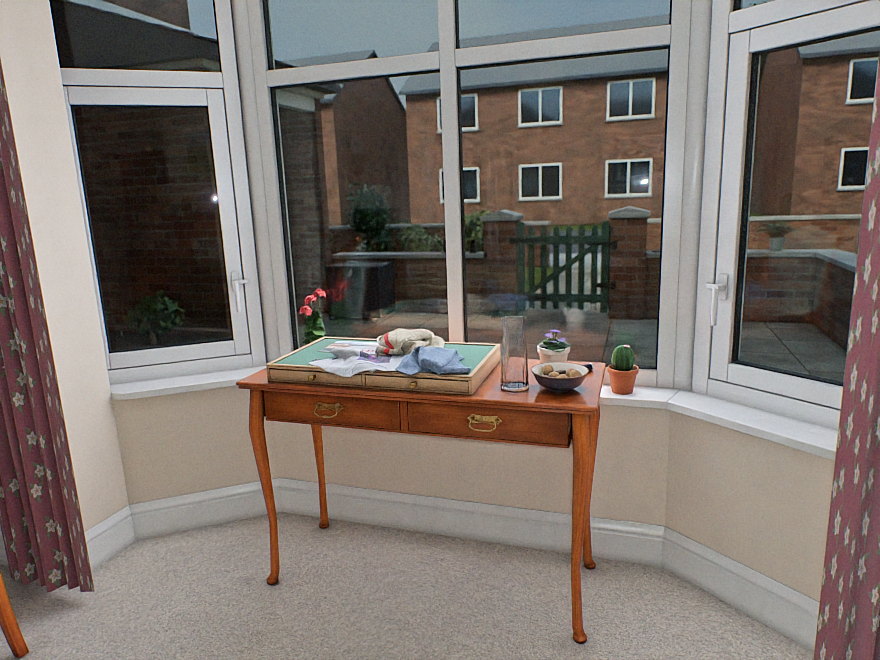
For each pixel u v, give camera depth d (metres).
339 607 1.936
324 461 2.443
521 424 1.675
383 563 2.158
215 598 2.003
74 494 1.931
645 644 1.730
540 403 1.613
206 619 1.904
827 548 1.256
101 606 1.985
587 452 1.617
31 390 1.863
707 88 1.837
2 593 1.742
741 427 1.740
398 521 2.373
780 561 1.740
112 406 2.261
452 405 1.728
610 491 2.097
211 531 2.411
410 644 1.765
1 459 1.961
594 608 1.886
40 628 1.892
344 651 1.747
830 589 1.271
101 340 2.206
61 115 2.026
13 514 2.005
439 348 1.870
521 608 1.899
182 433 2.367
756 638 1.737
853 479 1.214
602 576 2.040
